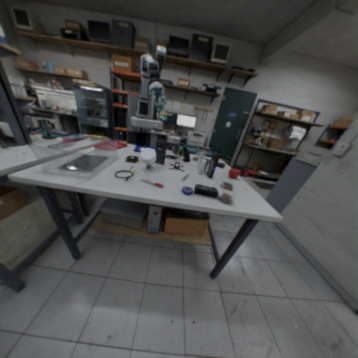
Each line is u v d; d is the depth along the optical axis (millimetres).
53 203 627
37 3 2231
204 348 622
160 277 895
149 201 509
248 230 642
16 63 2582
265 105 2742
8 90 719
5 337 544
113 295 758
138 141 1458
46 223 924
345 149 1052
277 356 629
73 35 2263
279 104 2864
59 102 3082
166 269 951
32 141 946
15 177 482
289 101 2854
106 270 875
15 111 773
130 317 684
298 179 1568
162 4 1914
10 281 636
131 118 1269
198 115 3117
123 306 720
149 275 895
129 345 594
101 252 982
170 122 3067
